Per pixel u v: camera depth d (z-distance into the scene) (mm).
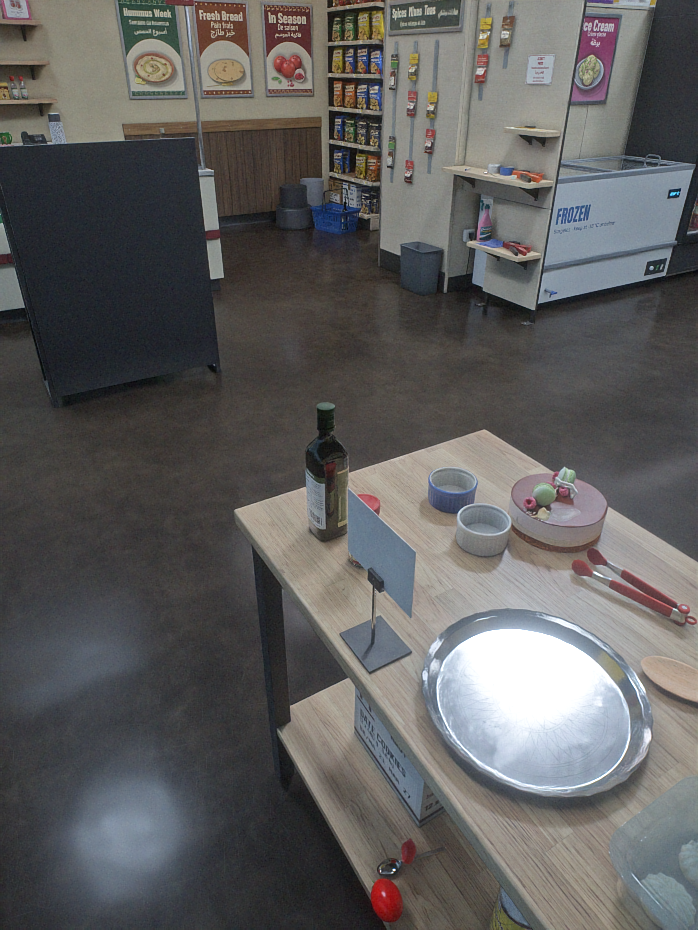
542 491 1054
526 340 4073
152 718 1707
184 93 6182
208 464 2796
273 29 6328
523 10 3705
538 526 1048
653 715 793
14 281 4191
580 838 666
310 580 1000
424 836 1233
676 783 718
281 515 1145
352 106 6584
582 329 4246
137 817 1482
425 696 793
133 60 5846
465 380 3551
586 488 1121
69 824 1468
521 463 1297
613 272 4775
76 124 5851
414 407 3269
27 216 2800
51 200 2819
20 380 3538
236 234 6622
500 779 702
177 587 2136
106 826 1464
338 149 7246
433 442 2964
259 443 2953
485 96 4125
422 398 3357
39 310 2998
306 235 6590
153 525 2424
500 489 1217
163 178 3013
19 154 2682
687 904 592
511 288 4387
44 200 2805
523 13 3711
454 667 853
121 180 2925
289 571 1018
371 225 6746
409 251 4804
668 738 766
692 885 622
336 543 1078
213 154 6572
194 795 1527
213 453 2876
